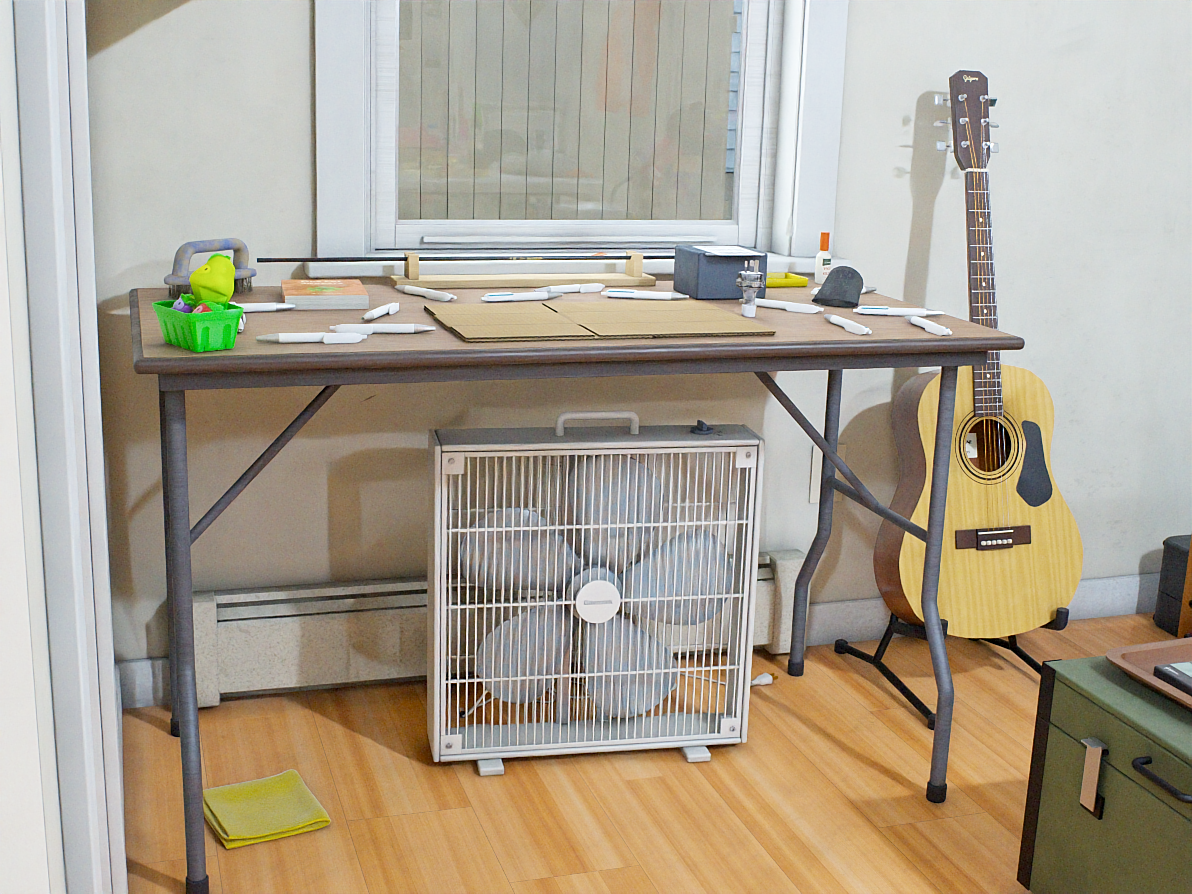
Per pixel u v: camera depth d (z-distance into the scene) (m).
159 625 2.532
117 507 2.463
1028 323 2.925
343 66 2.391
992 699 2.698
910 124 2.743
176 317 1.790
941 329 2.089
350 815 2.200
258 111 2.382
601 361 1.972
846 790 2.331
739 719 2.448
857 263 2.777
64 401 0.759
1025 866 2.014
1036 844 1.989
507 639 2.360
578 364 1.963
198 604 2.478
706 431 2.348
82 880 0.822
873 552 2.939
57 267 0.743
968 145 2.641
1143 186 2.933
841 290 2.331
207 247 2.194
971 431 2.743
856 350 2.029
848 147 2.716
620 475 2.343
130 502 2.467
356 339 1.885
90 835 0.818
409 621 2.603
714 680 2.738
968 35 2.737
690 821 2.218
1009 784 2.366
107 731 1.687
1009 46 2.768
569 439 2.288
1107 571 3.132
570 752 2.392
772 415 2.798
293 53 2.378
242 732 2.462
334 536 2.591
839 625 2.941
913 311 2.255
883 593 2.669
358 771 2.340
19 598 0.661
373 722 2.520
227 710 2.544
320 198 2.429
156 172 2.356
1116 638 3.020
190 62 2.333
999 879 2.076
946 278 2.844
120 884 1.736
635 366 1.988
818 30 2.626
